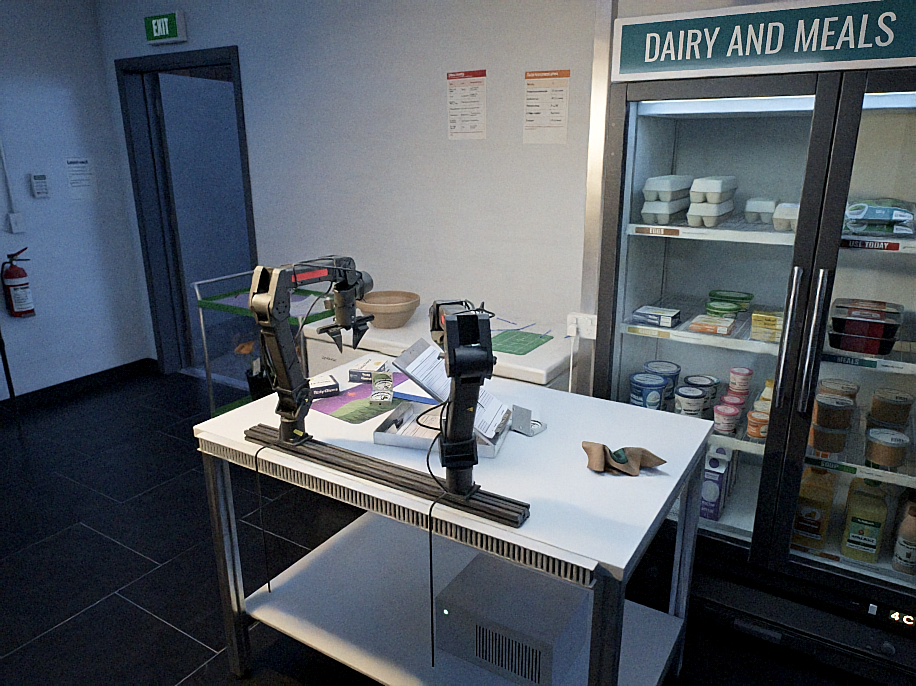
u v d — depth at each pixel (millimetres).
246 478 3406
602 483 1560
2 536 2917
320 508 3123
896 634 1959
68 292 4445
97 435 3917
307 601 2134
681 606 2037
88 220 4484
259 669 2173
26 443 3818
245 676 2135
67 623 2386
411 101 3220
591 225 2270
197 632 2338
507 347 2636
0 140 3953
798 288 1778
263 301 1560
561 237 2981
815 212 1762
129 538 2896
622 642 1952
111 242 4642
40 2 4039
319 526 2977
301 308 3439
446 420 1341
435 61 3096
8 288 4035
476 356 1241
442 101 3130
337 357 2920
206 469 1922
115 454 3677
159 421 4108
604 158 2198
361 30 3271
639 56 1900
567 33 2740
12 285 4030
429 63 3116
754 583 2139
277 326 1588
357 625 2027
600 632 1335
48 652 2251
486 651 1832
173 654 2239
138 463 3572
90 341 4623
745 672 2148
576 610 1830
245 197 3992
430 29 3069
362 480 1581
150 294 4770
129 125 4424
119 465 3552
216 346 5311
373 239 3562
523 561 1337
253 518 3044
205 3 3784
